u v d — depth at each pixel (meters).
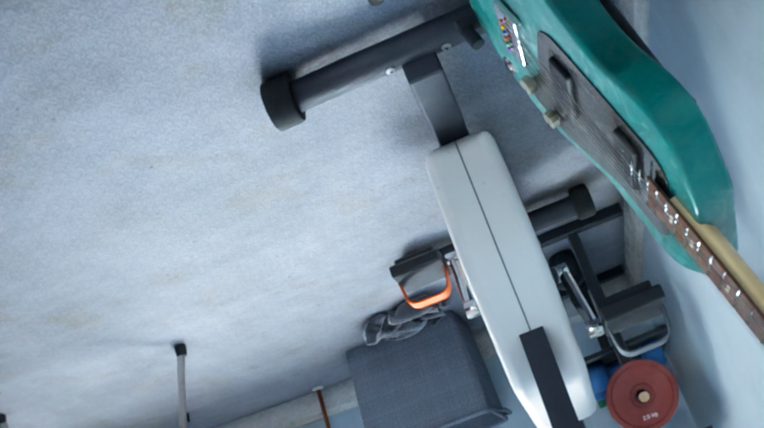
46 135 1.157
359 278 1.981
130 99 1.147
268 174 1.442
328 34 1.154
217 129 1.278
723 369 1.626
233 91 1.205
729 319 1.411
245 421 2.790
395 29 1.187
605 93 0.666
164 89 1.152
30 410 2.161
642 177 0.711
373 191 1.611
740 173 1.031
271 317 2.041
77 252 1.481
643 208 0.772
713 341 1.631
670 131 0.599
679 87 0.602
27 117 1.107
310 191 1.539
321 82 1.163
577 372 1.214
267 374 2.440
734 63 0.886
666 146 0.606
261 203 1.525
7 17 0.932
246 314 1.978
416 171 1.590
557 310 1.190
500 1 0.778
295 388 2.654
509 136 1.573
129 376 2.132
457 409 2.252
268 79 1.205
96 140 1.206
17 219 1.324
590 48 0.648
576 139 0.852
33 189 1.264
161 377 2.207
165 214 1.457
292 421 2.738
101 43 1.028
